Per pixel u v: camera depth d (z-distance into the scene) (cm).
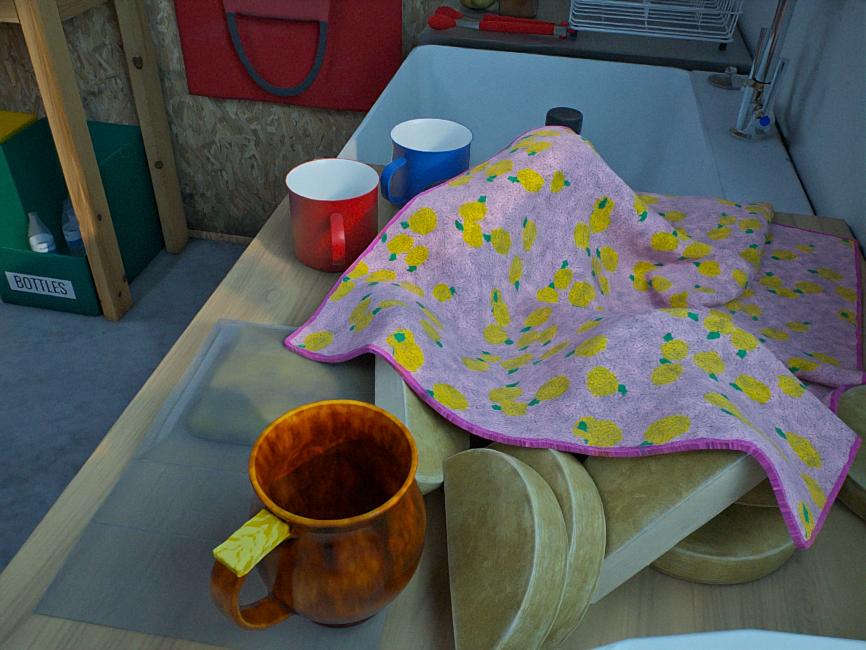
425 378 50.6
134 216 223.6
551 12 159.4
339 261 67.8
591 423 46.3
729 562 44.6
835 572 47.2
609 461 45.6
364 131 111.1
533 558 39.2
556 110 80.2
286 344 58.5
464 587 41.9
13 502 161.5
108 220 201.0
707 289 67.7
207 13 198.1
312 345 58.2
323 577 37.2
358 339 54.9
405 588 45.3
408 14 194.1
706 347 49.5
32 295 213.6
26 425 179.7
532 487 42.0
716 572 45.0
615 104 141.4
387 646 42.4
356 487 46.5
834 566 47.6
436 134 83.6
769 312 68.7
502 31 144.9
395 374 51.2
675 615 44.5
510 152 67.0
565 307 59.7
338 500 46.7
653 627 43.8
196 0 196.7
